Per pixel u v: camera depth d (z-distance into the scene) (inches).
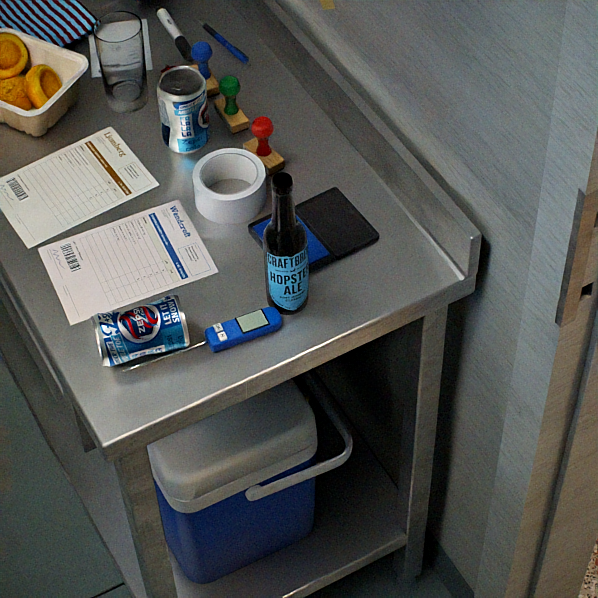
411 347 79.65
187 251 75.28
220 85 79.28
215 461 82.77
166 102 77.16
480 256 74.75
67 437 100.08
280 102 82.56
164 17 86.89
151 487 73.99
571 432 77.40
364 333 72.26
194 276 74.17
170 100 76.84
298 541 94.38
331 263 74.59
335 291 73.37
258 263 74.70
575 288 66.56
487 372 80.05
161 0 89.00
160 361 70.74
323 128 81.09
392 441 99.95
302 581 92.43
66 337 71.83
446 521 96.46
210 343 70.62
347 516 95.54
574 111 59.22
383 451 102.68
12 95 81.63
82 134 81.28
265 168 78.34
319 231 75.88
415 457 86.93
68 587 101.97
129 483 72.66
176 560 93.61
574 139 60.18
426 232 75.74
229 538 89.12
